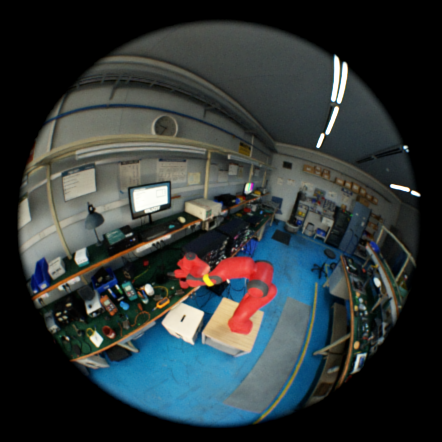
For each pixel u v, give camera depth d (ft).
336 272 4.635
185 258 2.412
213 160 5.277
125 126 2.153
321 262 8.057
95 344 0.810
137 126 2.449
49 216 0.974
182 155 4.283
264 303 1.815
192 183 5.270
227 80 3.032
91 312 1.425
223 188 7.340
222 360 2.686
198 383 1.665
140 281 3.165
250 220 7.839
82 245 2.157
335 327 2.699
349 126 2.574
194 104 3.480
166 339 3.151
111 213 2.873
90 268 1.740
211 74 2.614
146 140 2.162
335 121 3.102
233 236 4.454
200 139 4.601
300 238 11.528
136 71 0.862
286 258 8.515
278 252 9.151
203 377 1.942
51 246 1.072
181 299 2.972
